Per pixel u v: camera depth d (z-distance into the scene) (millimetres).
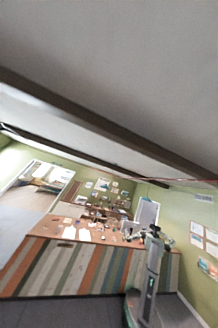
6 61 595
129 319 1018
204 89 440
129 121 786
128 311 1068
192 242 1819
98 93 621
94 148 1704
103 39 382
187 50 346
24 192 4346
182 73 410
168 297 1530
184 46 340
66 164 3696
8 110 1249
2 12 392
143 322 988
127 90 548
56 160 3605
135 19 316
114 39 373
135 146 878
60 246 1257
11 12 385
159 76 443
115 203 3897
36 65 563
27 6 357
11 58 567
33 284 1072
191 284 1562
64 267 1211
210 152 863
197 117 580
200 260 1603
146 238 1454
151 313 1002
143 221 3529
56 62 515
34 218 2568
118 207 3925
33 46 475
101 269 1344
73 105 739
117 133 819
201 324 1297
